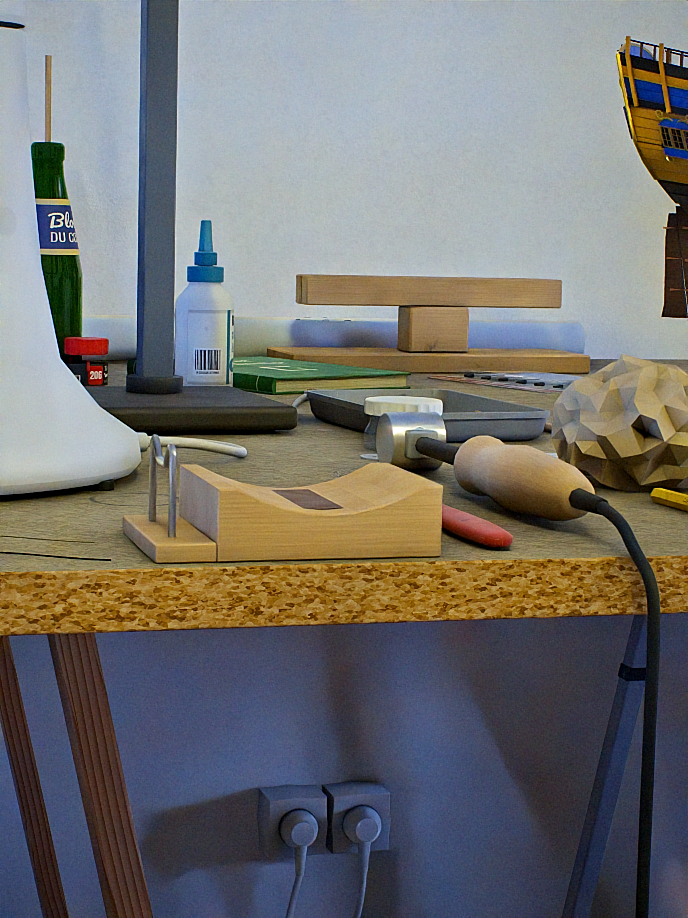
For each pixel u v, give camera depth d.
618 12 2.170
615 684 2.146
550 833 2.120
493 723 2.105
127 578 0.759
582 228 2.151
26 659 1.967
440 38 2.110
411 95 2.099
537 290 1.894
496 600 0.804
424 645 2.085
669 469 1.020
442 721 2.089
